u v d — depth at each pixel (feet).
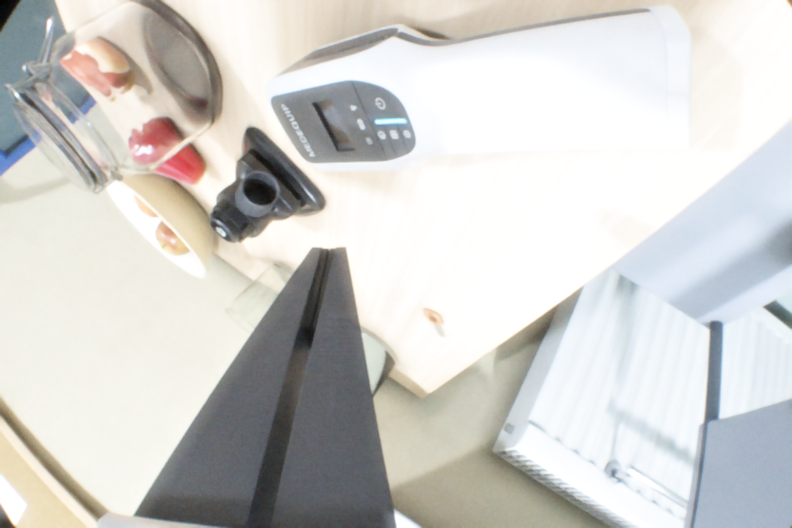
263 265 2.139
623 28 0.385
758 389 2.413
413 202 1.049
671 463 2.067
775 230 1.421
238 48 0.972
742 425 1.431
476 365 2.562
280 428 0.276
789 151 1.200
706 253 1.685
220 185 1.670
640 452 2.066
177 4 0.964
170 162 1.439
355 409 0.267
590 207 0.762
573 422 2.077
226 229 1.185
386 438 2.255
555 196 0.790
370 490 0.225
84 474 1.846
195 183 1.547
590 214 0.774
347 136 0.719
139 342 2.216
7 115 2.720
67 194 2.534
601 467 1.990
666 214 0.679
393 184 1.040
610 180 0.696
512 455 2.095
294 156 1.198
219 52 1.023
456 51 0.518
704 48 0.470
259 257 2.078
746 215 1.458
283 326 0.327
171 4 0.976
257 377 0.288
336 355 0.303
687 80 0.361
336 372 0.291
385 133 0.650
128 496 1.853
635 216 0.719
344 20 0.750
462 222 1.001
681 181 0.621
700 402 2.281
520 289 1.071
